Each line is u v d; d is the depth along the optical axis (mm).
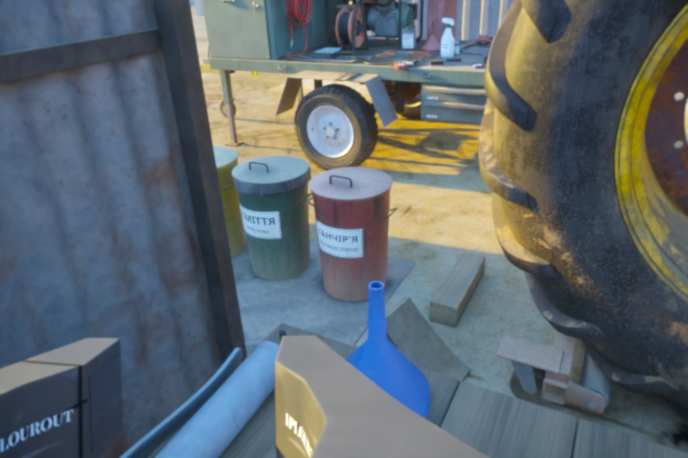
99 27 938
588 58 1278
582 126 1353
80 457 116
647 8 1188
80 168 956
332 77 3532
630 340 1515
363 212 2146
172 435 667
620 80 1277
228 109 4405
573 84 1315
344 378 107
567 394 1676
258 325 2236
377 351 650
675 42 1269
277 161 2467
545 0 1278
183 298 1280
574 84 1315
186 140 1120
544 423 659
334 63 3700
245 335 2180
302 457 108
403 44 4049
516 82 1398
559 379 1644
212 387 693
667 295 1436
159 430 627
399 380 652
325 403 95
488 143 1584
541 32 1299
